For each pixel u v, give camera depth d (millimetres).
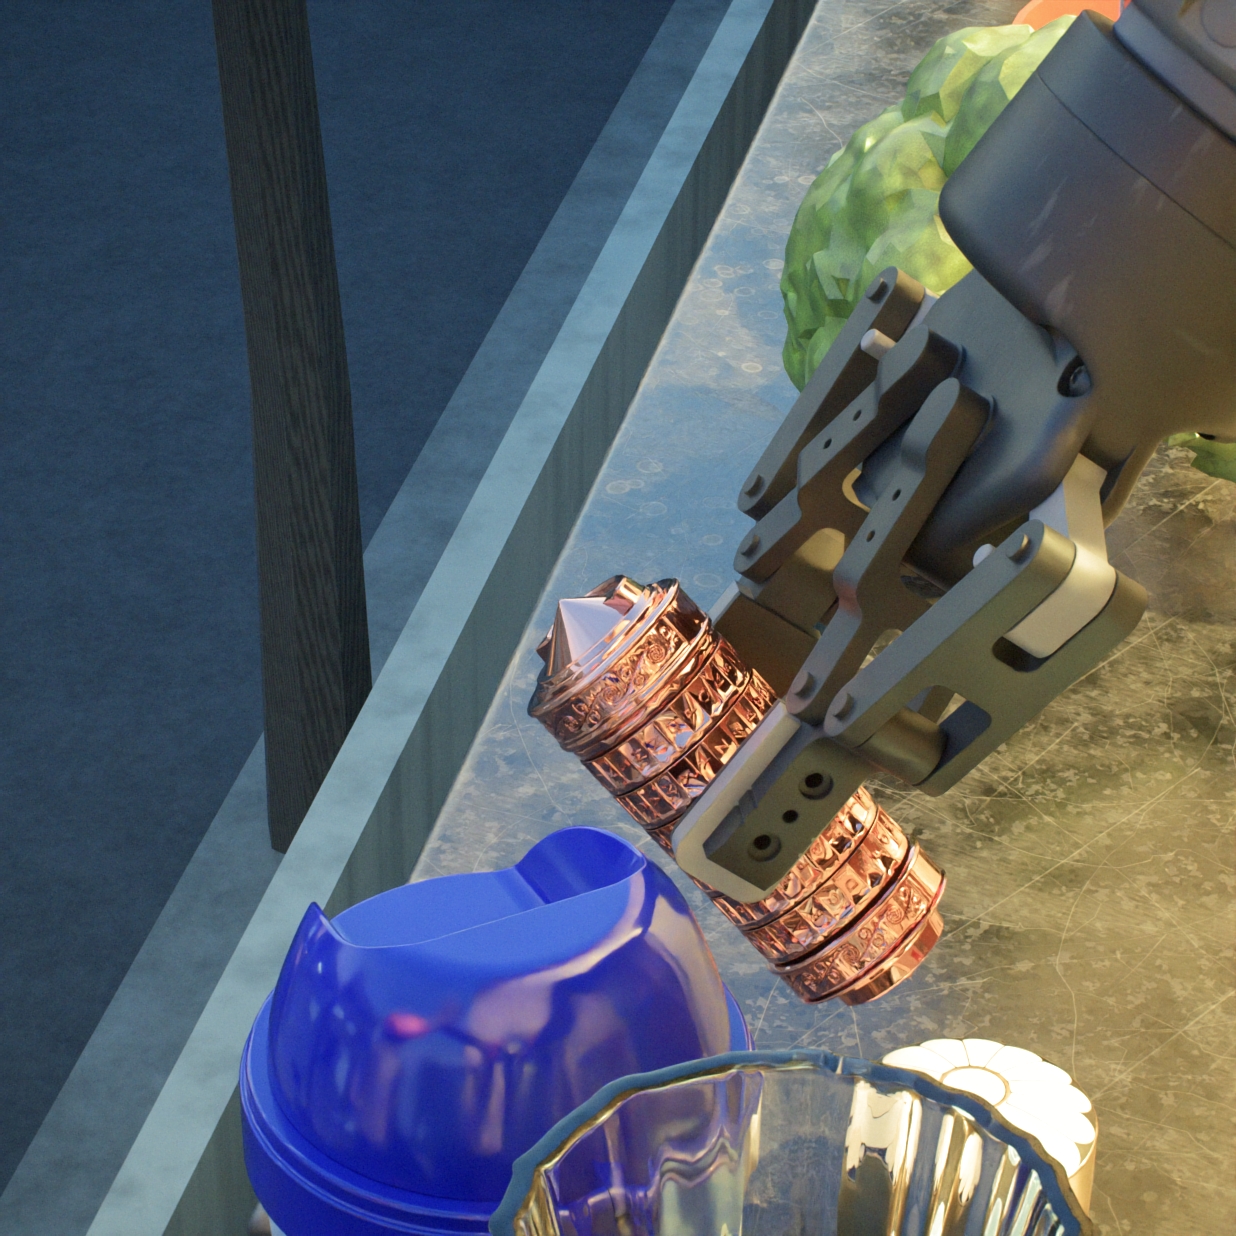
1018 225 599
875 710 599
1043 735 825
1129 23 606
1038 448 599
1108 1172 688
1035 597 581
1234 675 849
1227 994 739
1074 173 594
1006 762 814
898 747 605
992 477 607
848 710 604
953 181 621
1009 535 616
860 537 625
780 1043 722
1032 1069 675
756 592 676
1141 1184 685
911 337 645
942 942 753
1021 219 599
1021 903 766
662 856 779
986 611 583
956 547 617
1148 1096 709
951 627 588
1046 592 580
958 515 613
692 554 896
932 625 594
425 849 781
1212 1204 680
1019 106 612
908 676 593
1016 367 621
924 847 784
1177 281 590
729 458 941
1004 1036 725
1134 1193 683
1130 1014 732
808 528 665
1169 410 600
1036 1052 720
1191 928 759
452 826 788
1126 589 584
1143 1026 729
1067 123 598
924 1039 724
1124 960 748
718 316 1016
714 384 979
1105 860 781
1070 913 763
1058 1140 658
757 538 675
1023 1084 668
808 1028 726
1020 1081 669
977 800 801
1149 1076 714
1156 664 853
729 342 1002
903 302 685
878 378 649
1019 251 598
